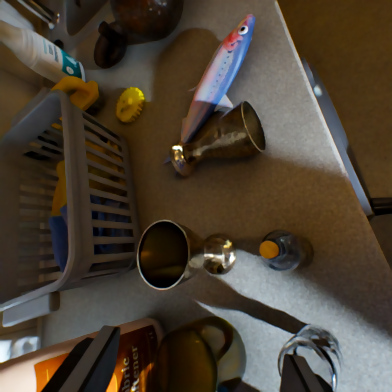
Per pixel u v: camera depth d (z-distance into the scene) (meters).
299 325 0.296
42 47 0.566
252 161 0.364
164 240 0.310
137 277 0.437
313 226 0.307
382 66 1.121
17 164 0.509
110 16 0.634
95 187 0.460
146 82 0.520
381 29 1.152
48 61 0.568
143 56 0.540
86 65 0.655
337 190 0.301
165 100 0.481
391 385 0.250
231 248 0.348
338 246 0.290
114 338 0.108
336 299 0.282
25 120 0.460
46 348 0.280
